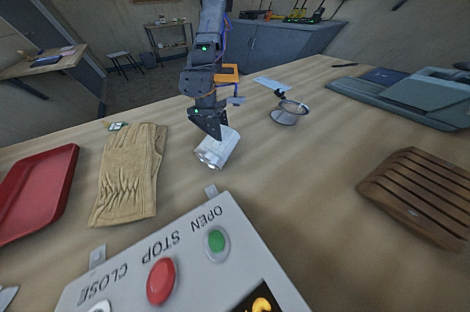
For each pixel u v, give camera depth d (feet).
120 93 5.678
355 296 0.542
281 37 3.890
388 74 1.822
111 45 6.656
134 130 1.208
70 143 1.159
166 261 0.545
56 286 0.609
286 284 0.442
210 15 0.927
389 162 0.898
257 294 0.435
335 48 3.947
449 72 1.150
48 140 1.315
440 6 2.421
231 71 2.114
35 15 4.059
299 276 0.589
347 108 1.410
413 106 1.189
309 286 0.567
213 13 0.923
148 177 0.875
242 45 5.426
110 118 1.522
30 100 2.262
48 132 2.289
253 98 1.654
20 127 1.913
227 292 0.455
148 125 1.261
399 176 0.787
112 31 6.236
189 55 0.947
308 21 3.510
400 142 1.065
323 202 0.791
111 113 4.627
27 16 3.679
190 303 0.451
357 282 0.568
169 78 6.535
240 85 1.923
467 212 0.652
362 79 1.707
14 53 2.411
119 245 0.701
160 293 0.467
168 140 1.224
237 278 0.479
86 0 5.133
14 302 0.582
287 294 0.423
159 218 0.780
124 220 0.717
